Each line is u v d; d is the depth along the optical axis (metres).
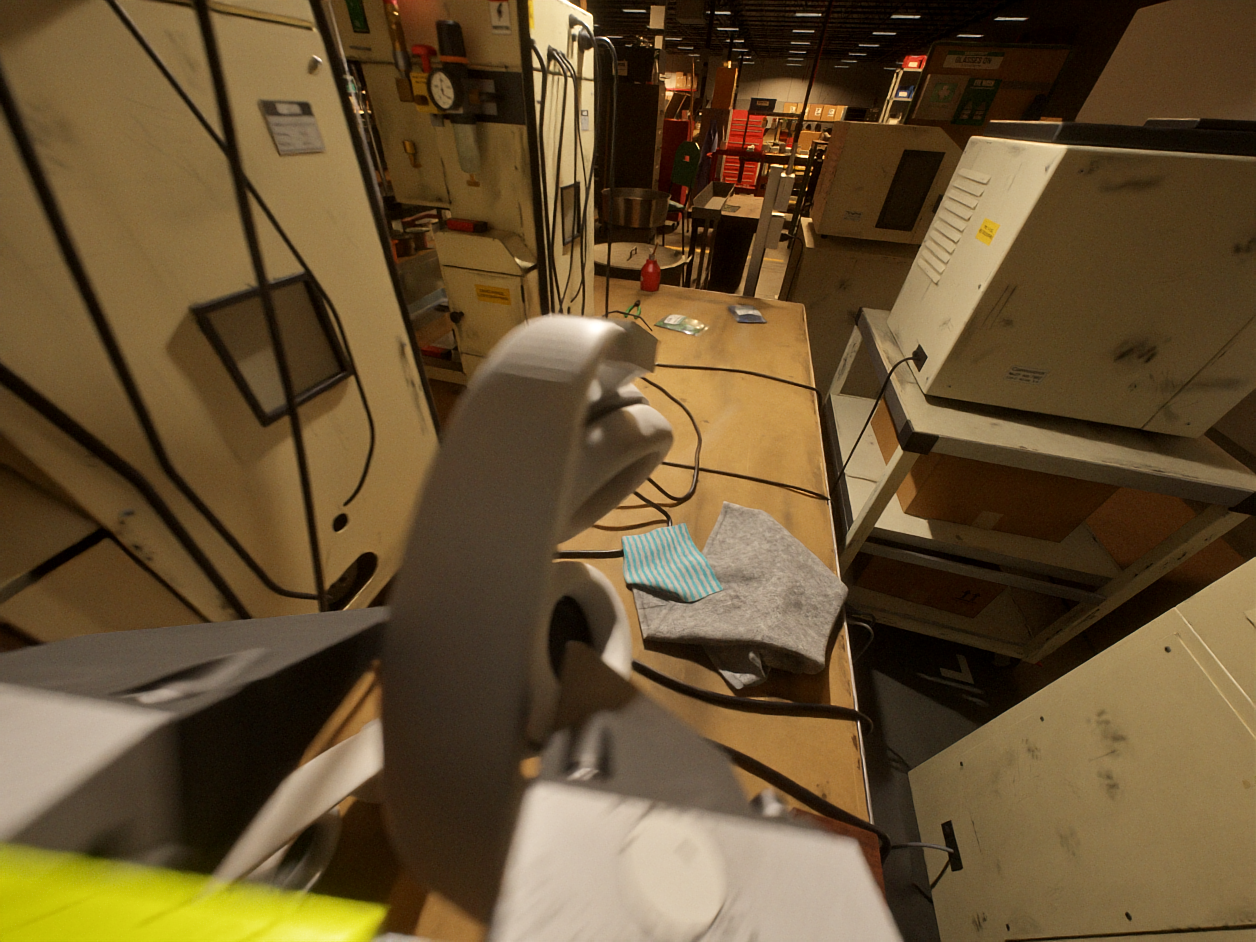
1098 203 0.703
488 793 0.092
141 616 0.311
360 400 0.456
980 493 1.064
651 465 0.207
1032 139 0.800
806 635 0.535
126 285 0.264
